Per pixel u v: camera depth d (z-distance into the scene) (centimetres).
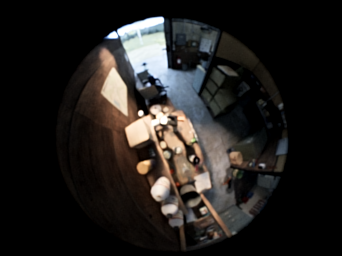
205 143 184.2
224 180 158.7
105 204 8.8
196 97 214.2
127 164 32.1
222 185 155.6
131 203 19.2
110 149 23.9
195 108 205.6
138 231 9.0
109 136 25.7
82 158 9.3
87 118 14.0
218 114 170.3
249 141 117.3
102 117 22.9
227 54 57.8
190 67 257.8
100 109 21.8
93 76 13.3
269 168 36.9
